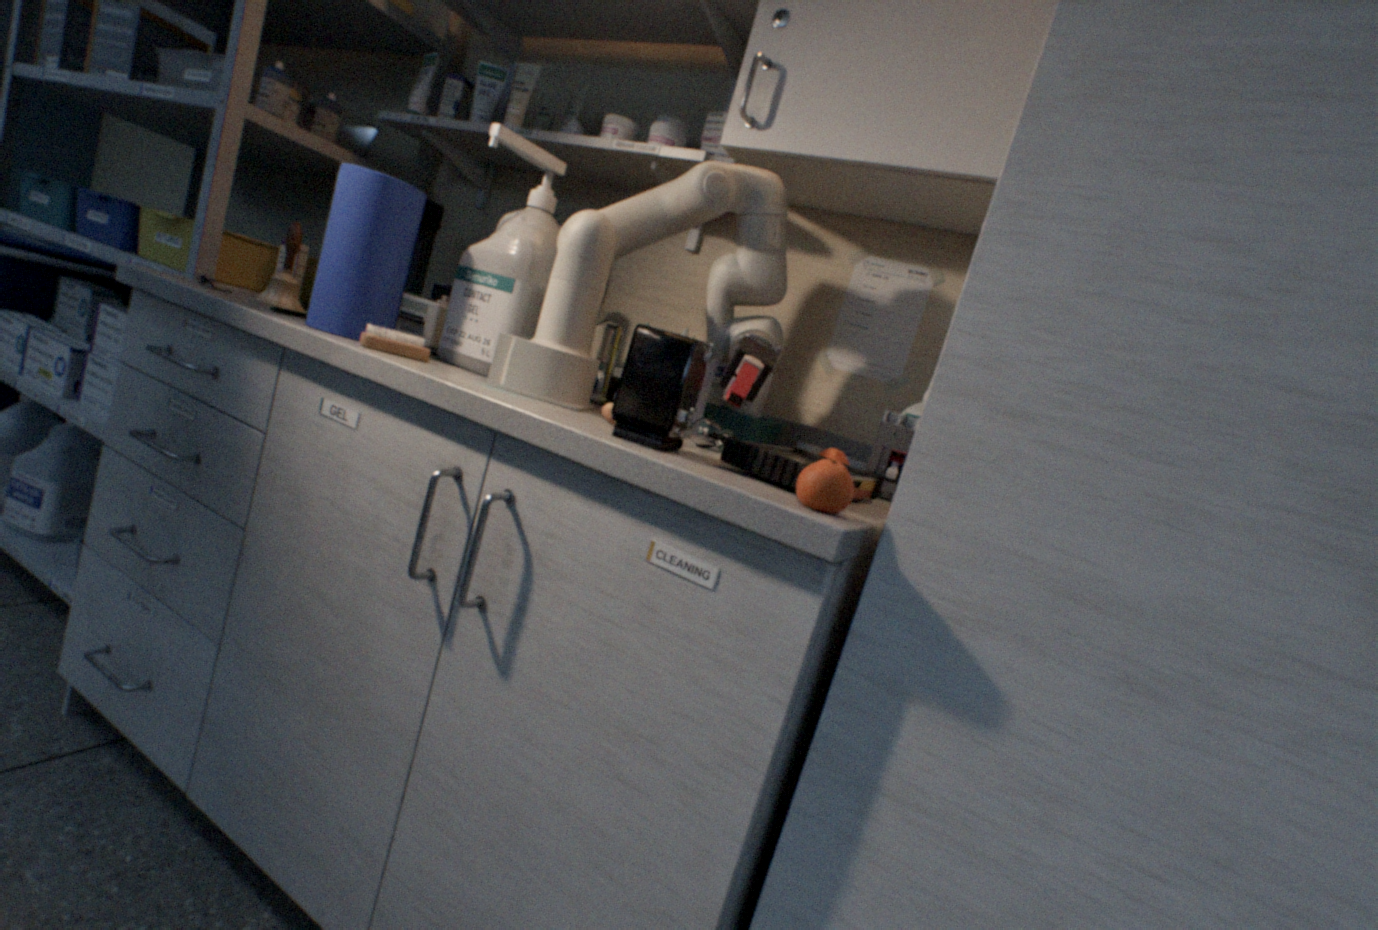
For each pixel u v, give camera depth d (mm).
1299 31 554
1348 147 538
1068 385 620
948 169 957
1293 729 544
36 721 1357
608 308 1525
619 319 1511
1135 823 589
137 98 1542
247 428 1106
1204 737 569
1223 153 573
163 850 1157
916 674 673
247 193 2145
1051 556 623
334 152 1545
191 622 1164
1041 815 621
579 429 791
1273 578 552
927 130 971
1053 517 623
